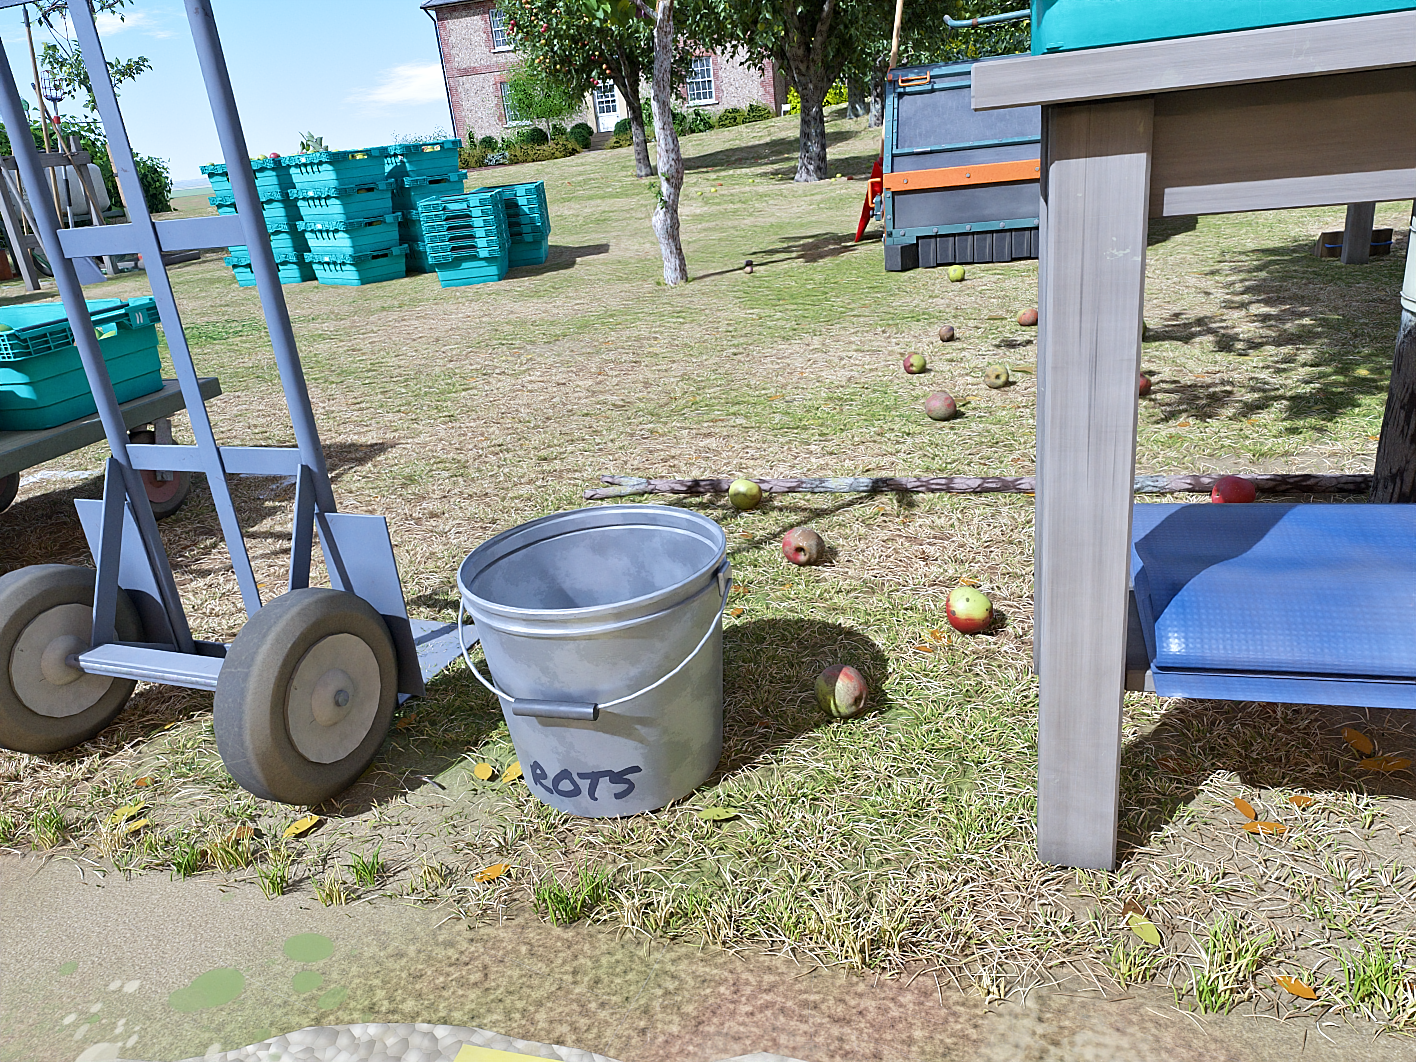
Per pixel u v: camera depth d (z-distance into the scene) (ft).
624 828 3.683
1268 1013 2.686
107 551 4.513
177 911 3.485
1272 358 8.522
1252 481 5.868
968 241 14.661
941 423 7.772
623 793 3.659
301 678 3.761
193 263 29.788
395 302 17.388
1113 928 3.021
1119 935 2.962
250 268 22.153
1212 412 7.337
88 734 4.585
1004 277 13.455
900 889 3.204
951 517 5.984
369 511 7.177
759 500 6.459
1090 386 2.671
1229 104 2.421
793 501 6.616
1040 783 3.159
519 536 4.090
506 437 8.651
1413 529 3.350
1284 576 3.082
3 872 3.786
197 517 7.570
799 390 9.071
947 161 14.565
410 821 3.803
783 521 6.239
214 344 14.989
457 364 11.820
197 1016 3.041
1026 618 4.839
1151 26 2.359
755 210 26.998
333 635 3.877
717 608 3.696
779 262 17.126
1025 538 5.595
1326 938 2.880
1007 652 4.564
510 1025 2.891
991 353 9.707
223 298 20.483
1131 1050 2.617
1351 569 3.107
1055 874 3.214
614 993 2.959
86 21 3.738
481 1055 2.800
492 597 3.968
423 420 9.516
